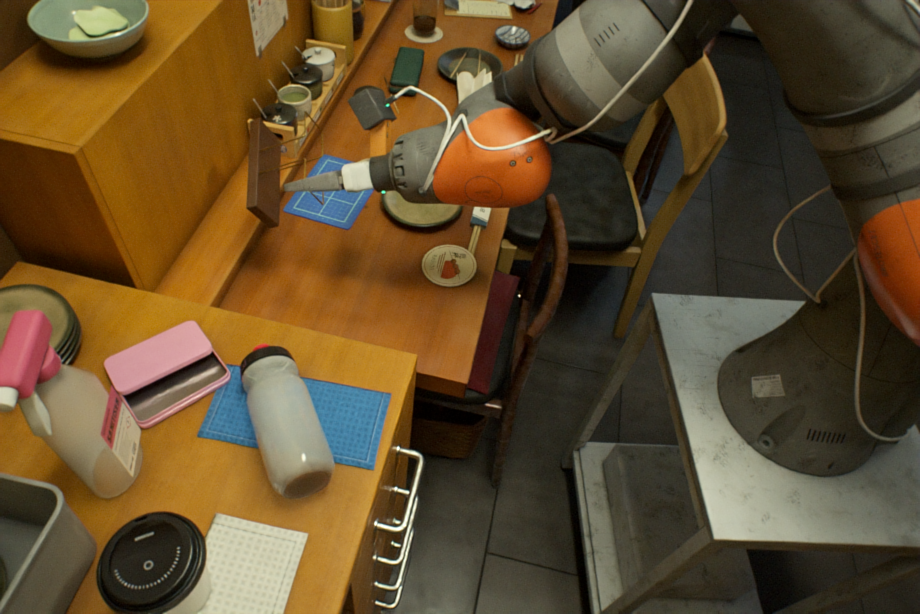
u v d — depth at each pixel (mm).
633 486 1398
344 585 672
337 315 1032
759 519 875
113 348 837
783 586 1526
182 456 750
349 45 1401
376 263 1108
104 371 815
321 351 856
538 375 1862
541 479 1659
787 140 2685
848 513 889
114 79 851
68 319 804
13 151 775
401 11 1670
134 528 579
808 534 866
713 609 1341
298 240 1130
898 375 798
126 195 873
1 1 825
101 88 837
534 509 1608
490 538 1555
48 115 794
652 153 1881
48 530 564
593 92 681
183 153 994
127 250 906
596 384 1855
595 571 1382
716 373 1025
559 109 723
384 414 800
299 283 1069
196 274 1030
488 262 1126
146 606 546
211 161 1090
